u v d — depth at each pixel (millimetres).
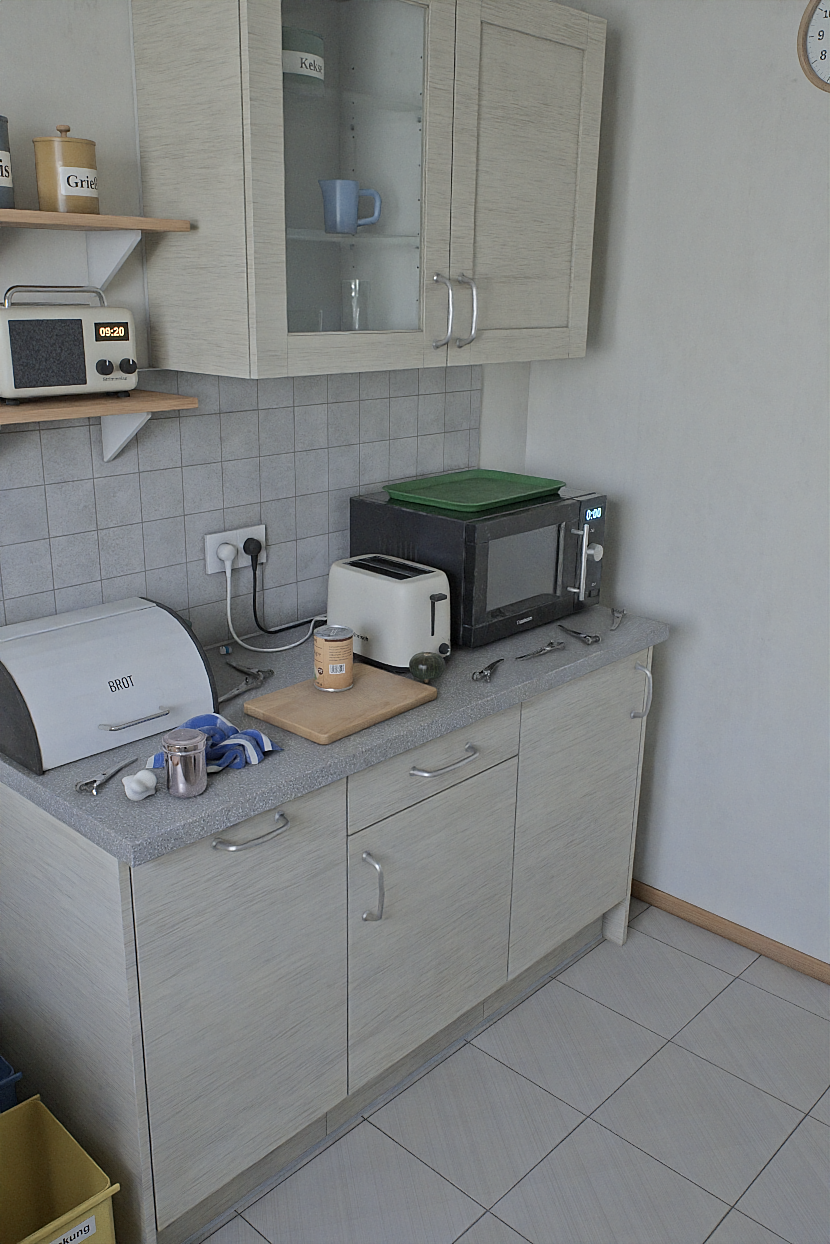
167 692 1884
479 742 2154
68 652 1812
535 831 2389
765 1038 2507
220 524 2269
